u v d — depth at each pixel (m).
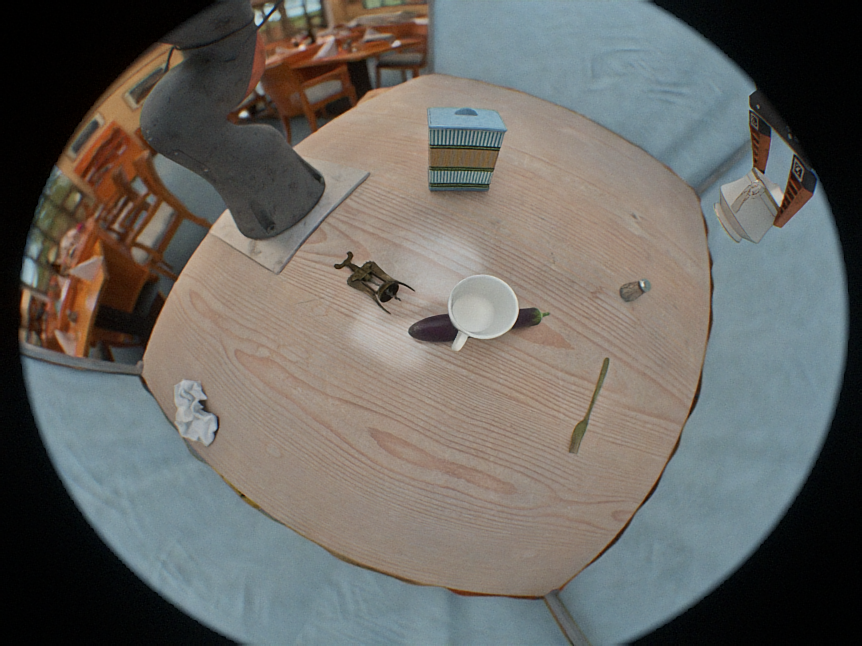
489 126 0.305
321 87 1.063
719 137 0.259
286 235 0.442
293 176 0.376
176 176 1.554
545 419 0.376
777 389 0.131
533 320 0.377
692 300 0.435
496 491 0.343
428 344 0.405
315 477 0.344
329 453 0.357
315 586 0.177
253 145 0.259
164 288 1.194
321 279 0.431
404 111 0.575
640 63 0.229
